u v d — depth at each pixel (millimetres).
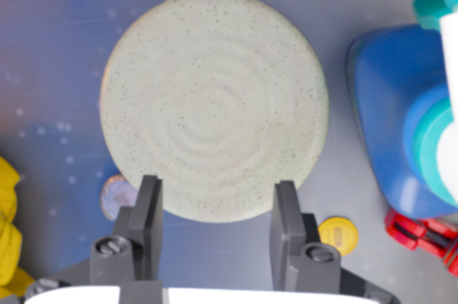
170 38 296
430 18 160
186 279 413
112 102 307
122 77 303
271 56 291
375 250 390
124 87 304
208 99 299
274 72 292
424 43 249
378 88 248
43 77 399
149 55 299
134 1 380
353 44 329
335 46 368
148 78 302
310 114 293
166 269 414
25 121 407
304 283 163
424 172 180
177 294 145
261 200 305
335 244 390
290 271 180
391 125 235
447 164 166
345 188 384
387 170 259
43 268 428
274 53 290
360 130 304
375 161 269
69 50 393
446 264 352
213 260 408
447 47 131
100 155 404
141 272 180
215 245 405
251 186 305
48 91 401
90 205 413
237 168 304
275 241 205
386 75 246
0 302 162
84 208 414
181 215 315
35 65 398
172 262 412
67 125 403
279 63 291
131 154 311
